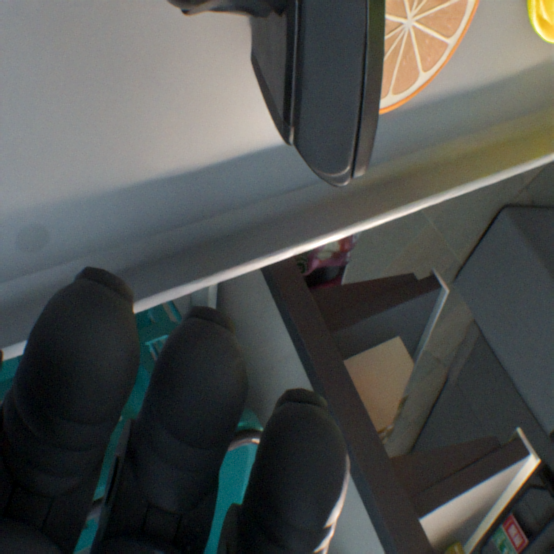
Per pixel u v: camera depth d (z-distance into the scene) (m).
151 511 0.085
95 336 0.069
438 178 0.334
